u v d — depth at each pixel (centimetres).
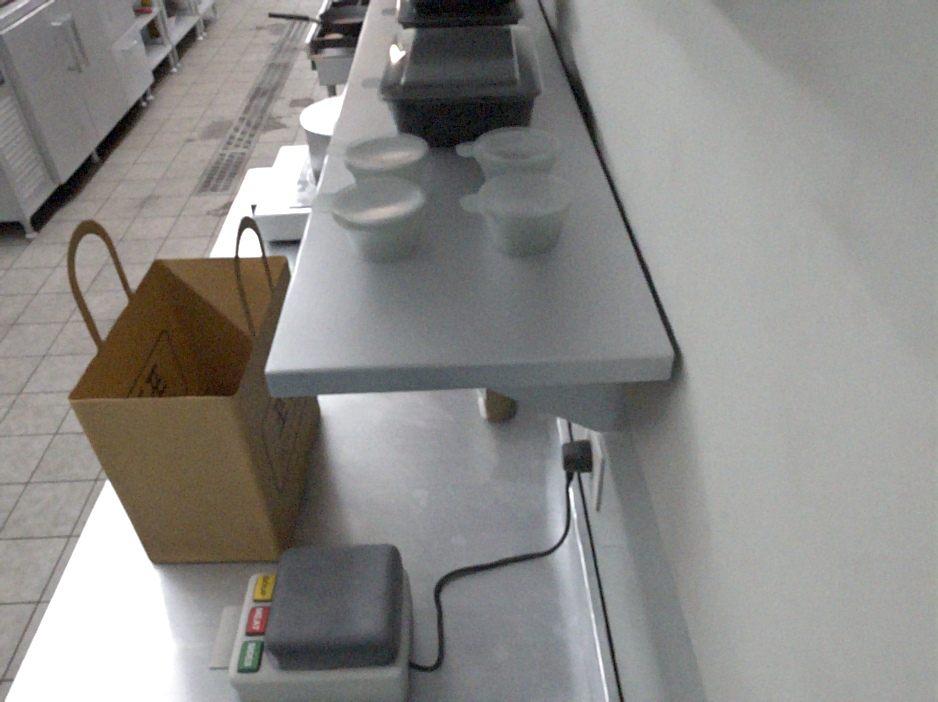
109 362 85.7
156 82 496.3
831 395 26.9
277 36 569.0
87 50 377.7
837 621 27.2
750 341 34.4
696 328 42.4
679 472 47.2
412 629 86.0
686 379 44.8
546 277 51.5
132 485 85.0
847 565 26.3
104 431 79.6
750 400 34.7
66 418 242.2
